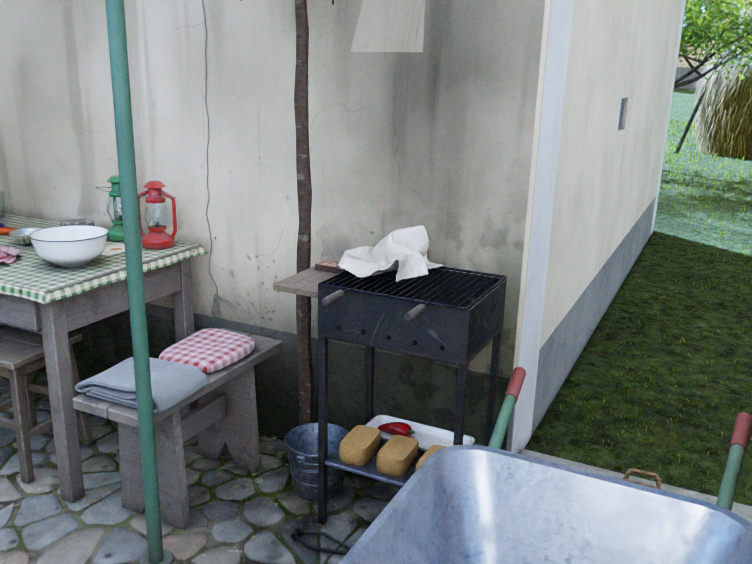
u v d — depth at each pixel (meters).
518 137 2.099
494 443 1.772
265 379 2.763
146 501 2.004
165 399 2.013
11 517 2.276
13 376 2.365
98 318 2.338
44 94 2.910
